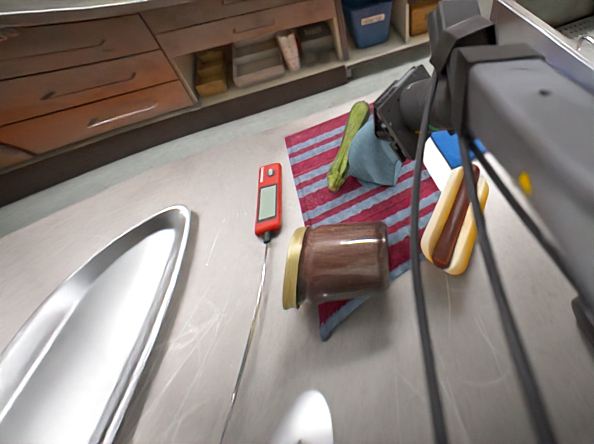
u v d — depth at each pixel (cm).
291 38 151.2
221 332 38.8
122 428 37.4
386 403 35.0
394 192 49.1
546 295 39.8
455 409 34.9
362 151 47.7
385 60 190.1
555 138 13.3
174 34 122.3
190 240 44.9
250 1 128.2
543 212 12.6
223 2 122.5
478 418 34.9
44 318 42.5
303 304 39.1
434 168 52.6
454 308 38.5
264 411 35.6
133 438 36.9
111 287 43.4
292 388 35.9
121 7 100.9
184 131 146.5
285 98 161.5
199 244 44.5
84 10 98.5
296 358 36.8
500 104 17.1
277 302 39.4
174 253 43.6
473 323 37.8
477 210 19.4
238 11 128.3
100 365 39.8
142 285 42.7
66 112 124.3
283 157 54.5
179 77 134.5
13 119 120.9
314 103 164.0
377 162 48.0
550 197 12.0
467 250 38.9
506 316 15.2
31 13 96.3
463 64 23.2
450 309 38.4
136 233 45.8
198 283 41.7
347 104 63.8
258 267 41.9
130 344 40.0
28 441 38.7
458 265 37.3
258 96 153.6
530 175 13.5
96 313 42.3
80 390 39.3
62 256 46.9
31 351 41.6
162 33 120.2
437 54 32.1
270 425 35.3
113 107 128.9
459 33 30.8
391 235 44.1
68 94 117.3
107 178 135.9
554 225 11.9
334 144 56.0
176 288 41.9
